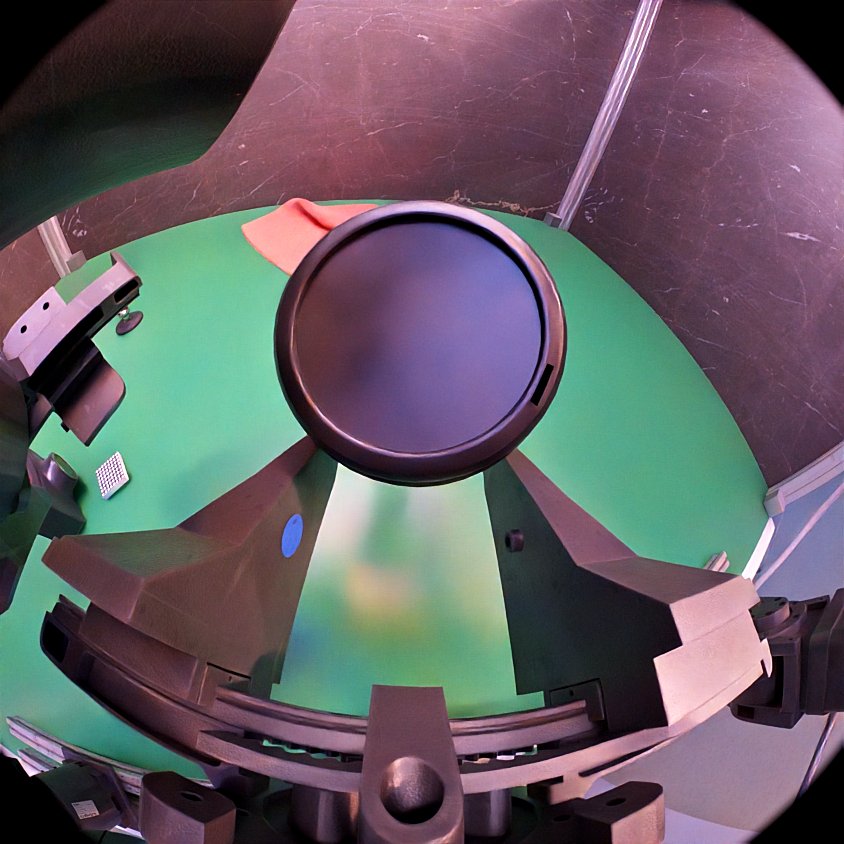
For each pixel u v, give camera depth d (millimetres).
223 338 279
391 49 263
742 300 330
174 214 410
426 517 220
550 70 314
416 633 173
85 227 290
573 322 411
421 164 523
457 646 171
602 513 245
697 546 238
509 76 337
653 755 304
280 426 238
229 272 347
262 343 283
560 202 672
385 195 574
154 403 223
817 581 328
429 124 436
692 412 368
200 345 269
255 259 371
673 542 238
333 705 136
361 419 54
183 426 218
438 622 179
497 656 170
